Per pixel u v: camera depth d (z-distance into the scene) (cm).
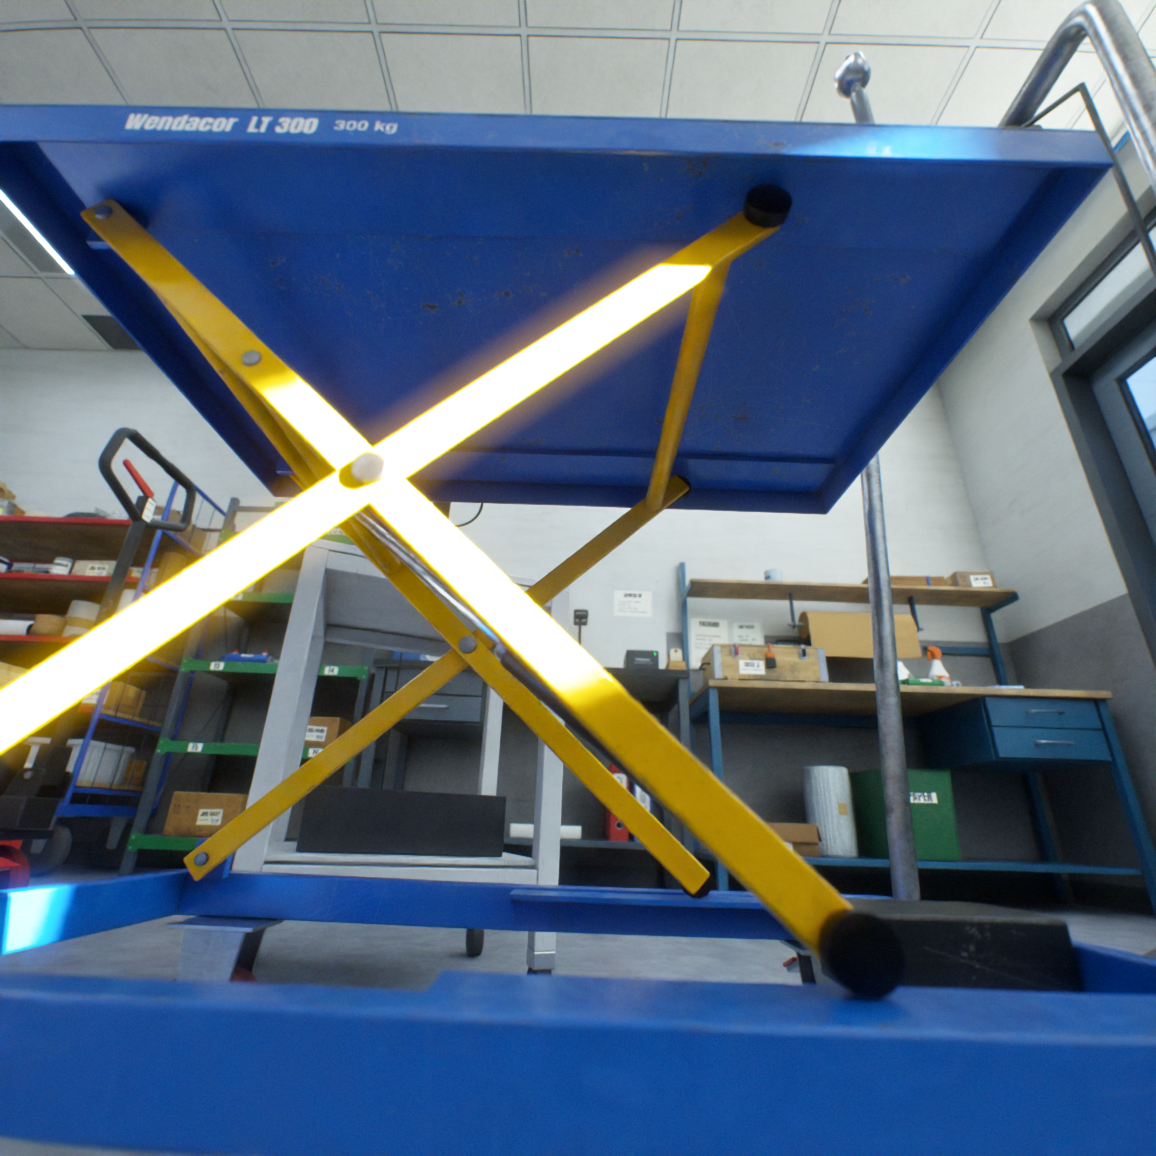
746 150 40.5
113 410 378.3
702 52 232.6
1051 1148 19.5
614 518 347.8
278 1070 20.3
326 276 55.1
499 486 87.5
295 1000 21.7
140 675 309.6
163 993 21.8
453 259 53.0
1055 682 285.1
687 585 306.5
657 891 64.3
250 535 34.2
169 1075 20.2
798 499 86.9
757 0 217.4
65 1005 21.0
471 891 64.1
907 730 299.7
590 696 32.0
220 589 32.8
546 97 249.1
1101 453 270.2
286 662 89.1
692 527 345.7
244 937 62.8
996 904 252.5
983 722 247.3
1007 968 38.5
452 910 63.4
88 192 47.5
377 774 286.2
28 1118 19.7
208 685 307.7
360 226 49.5
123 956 111.4
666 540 342.2
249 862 78.5
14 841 148.0
